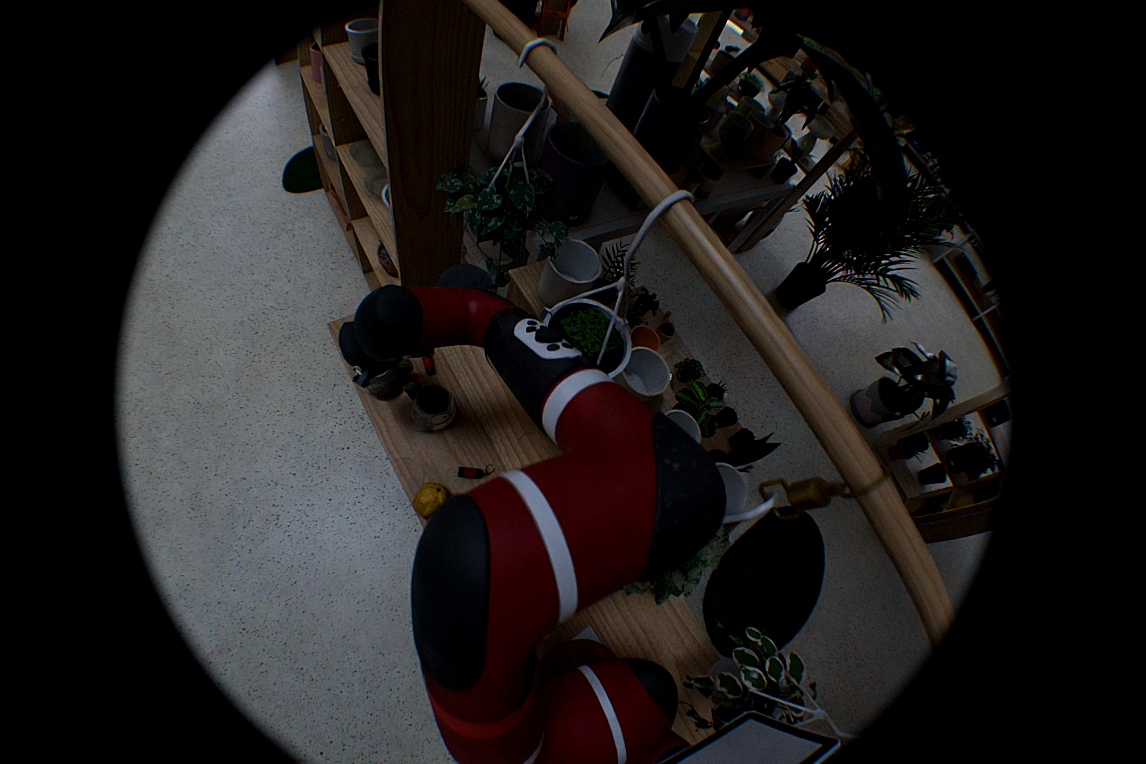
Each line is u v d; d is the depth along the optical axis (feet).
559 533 0.724
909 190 5.280
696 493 0.858
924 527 6.476
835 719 5.315
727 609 5.543
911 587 0.936
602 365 1.919
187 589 3.801
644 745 1.462
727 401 6.984
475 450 2.983
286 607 4.104
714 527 0.895
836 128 13.473
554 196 2.044
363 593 4.405
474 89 2.293
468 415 3.069
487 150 4.201
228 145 6.100
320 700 3.843
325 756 3.599
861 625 6.077
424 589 0.706
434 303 1.703
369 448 5.034
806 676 5.480
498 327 1.587
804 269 7.797
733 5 1.670
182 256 5.162
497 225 1.862
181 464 4.267
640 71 4.285
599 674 1.605
